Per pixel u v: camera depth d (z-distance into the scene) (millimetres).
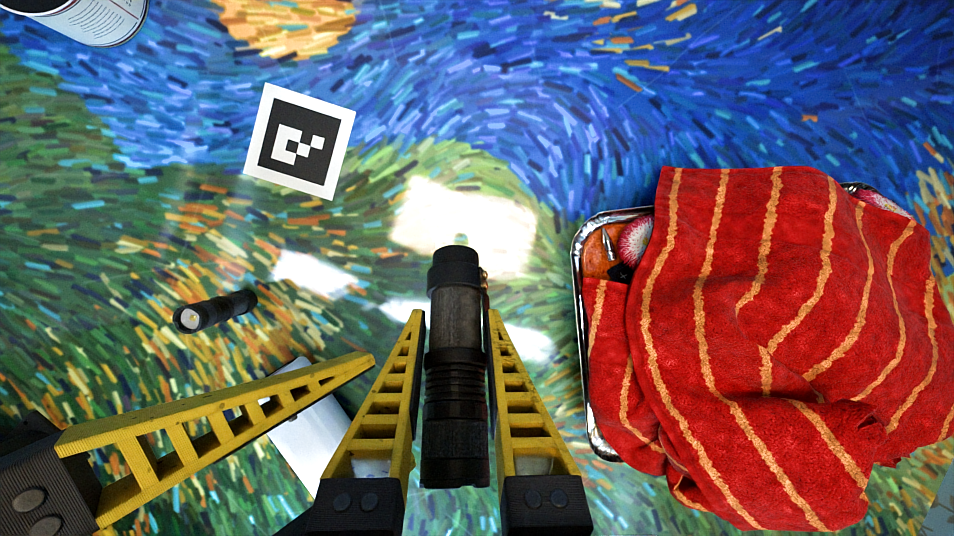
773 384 308
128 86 401
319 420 385
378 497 95
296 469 383
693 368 328
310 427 379
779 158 428
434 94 410
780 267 314
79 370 431
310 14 398
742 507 301
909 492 477
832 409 278
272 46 401
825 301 302
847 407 273
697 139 423
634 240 367
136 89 401
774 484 287
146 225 417
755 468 292
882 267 331
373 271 429
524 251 431
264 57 402
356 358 125
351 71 406
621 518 470
